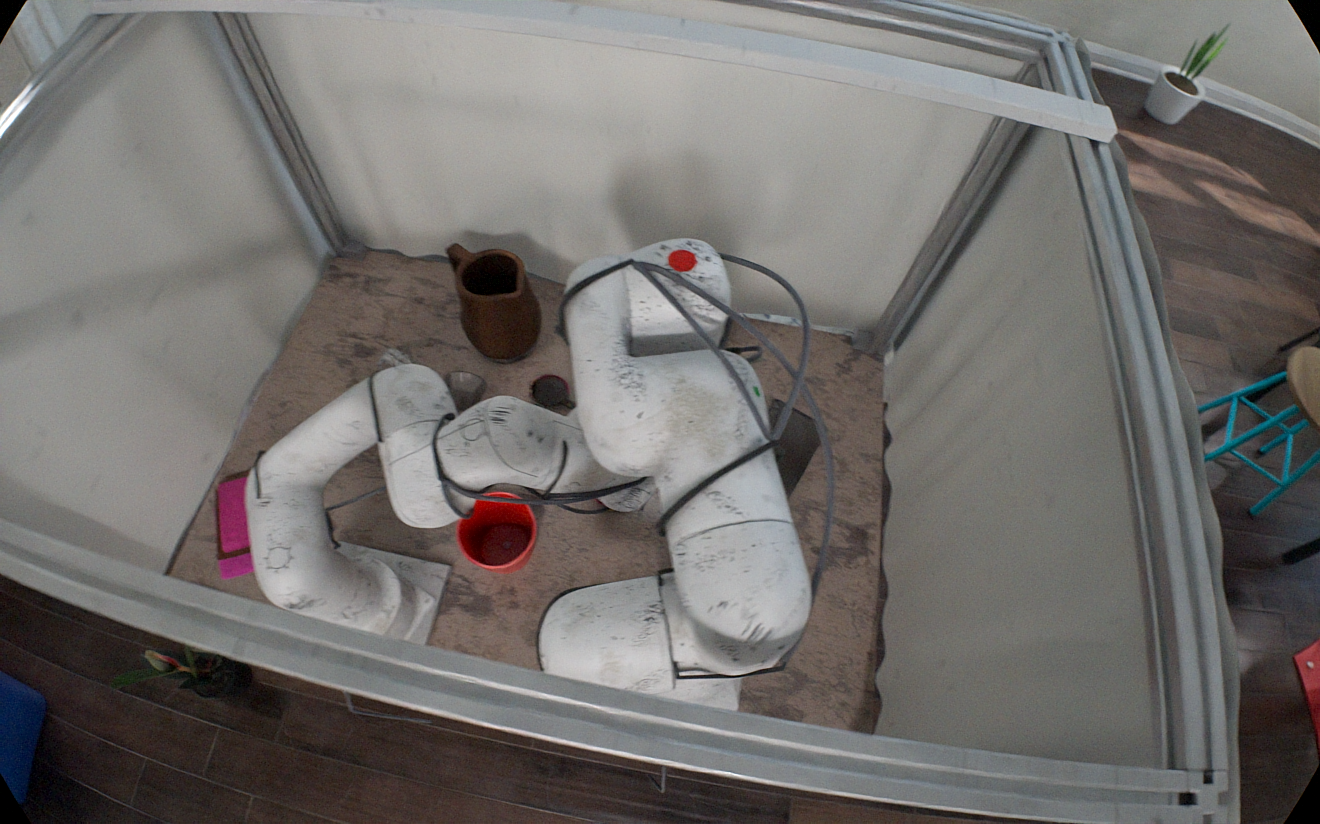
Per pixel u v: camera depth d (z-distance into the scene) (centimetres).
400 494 57.2
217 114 82.4
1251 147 278.2
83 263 66.8
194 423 90.3
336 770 140.9
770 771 29.3
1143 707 38.8
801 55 53.4
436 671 30.8
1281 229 250.1
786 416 39.7
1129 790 29.6
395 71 84.6
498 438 55.1
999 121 72.3
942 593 74.2
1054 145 64.7
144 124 71.0
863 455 104.1
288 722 145.0
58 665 145.4
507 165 96.9
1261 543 178.4
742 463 38.2
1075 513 51.9
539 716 30.0
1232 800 28.9
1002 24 62.4
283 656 30.5
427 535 94.3
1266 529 180.7
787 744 30.0
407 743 145.0
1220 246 240.2
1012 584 59.4
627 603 42.9
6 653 144.6
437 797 139.9
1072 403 54.7
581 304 44.0
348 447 66.9
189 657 122.6
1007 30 61.2
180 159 78.5
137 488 81.5
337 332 110.4
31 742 132.5
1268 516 182.9
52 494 67.8
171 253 80.4
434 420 60.6
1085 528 49.8
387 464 59.0
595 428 41.0
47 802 128.2
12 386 59.9
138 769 136.2
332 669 30.4
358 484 97.5
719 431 39.2
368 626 78.8
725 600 34.9
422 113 89.8
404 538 93.9
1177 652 32.8
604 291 44.1
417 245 116.8
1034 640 52.9
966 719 62.0
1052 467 56.6
